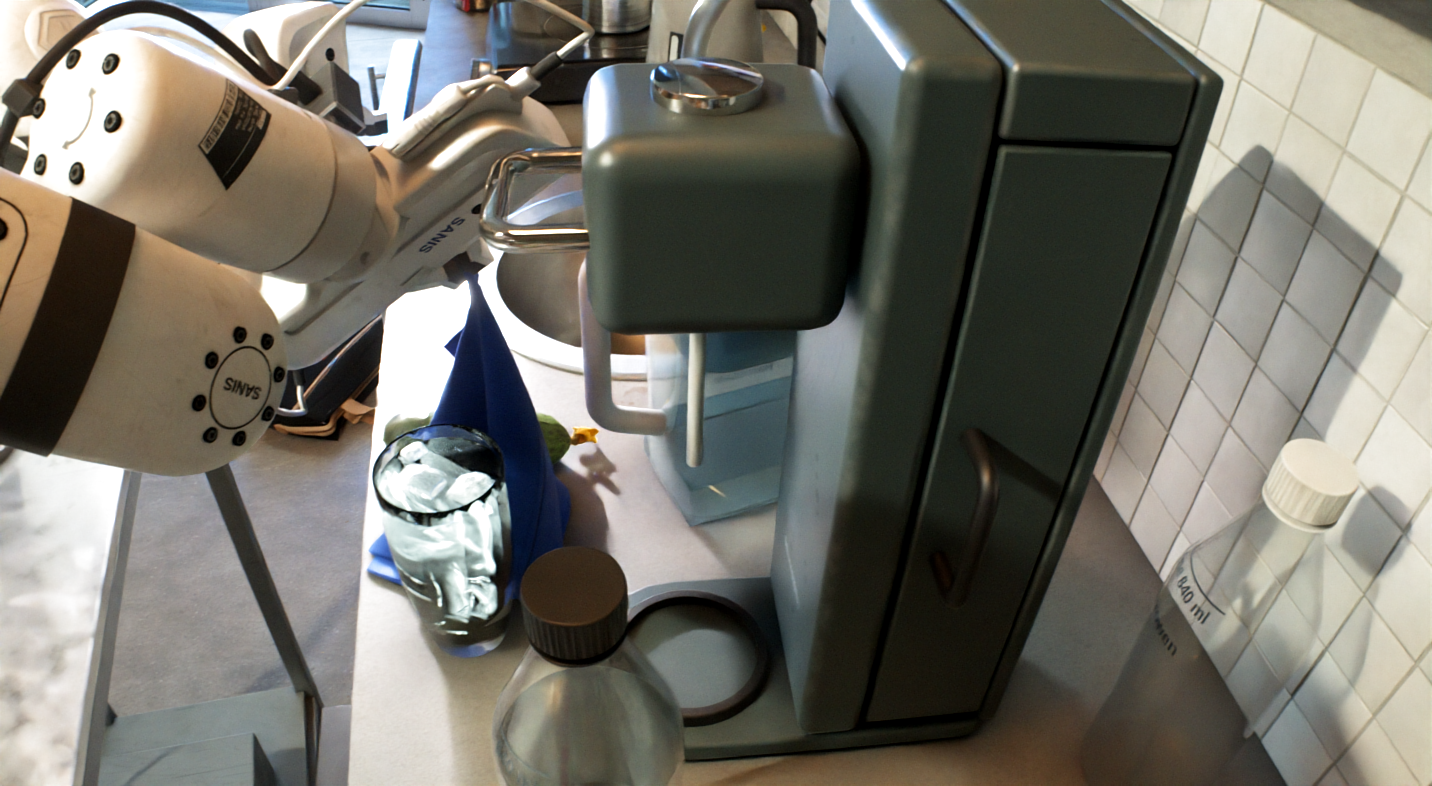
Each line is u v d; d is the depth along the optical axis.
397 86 1.491
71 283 0.257
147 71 0.316
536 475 0.636
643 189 0.365
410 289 0.528
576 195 1.133
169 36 0.379
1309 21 0.518
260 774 1.208
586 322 0.640
